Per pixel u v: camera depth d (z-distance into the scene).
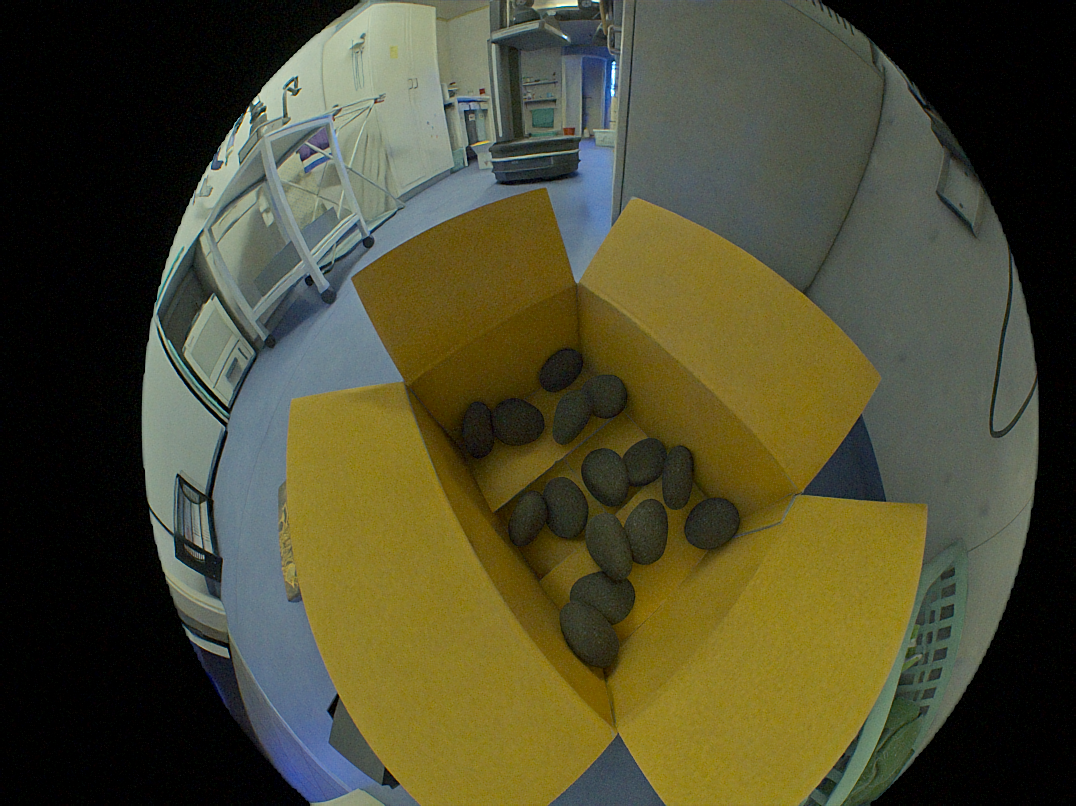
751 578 0.153
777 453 0.190
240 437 0.323
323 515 0.100
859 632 0.058
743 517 0.269
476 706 0.081
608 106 3.398
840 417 0.152
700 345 0.223
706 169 0.335
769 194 0.335
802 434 0.175
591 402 0.332
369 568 0.102
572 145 1.024
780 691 0.068
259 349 0.540
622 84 0.219
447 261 0.205
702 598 0.195
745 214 0.392
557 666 0.126
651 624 0.232
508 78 0.641
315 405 0.138
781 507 0.192
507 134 0.946
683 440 0.303
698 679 0.108
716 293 0.207
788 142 0.223
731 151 0.288
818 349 0.159
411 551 0.127
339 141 0.576
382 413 0.180
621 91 0.232
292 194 0.455
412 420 0.196
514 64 0.588
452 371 0.262
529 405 0.329
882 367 0.282
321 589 0.073
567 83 2.575
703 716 0.083
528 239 0.245
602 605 0.226
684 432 0.293
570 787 0.132
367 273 0.159
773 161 0.272
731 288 0.198
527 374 0.361
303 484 0.100
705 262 0.208
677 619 0.197
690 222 0.208
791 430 0.181
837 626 0.073
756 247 0.448
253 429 0.345
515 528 0.255
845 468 0.350
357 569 0.097
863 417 0.340
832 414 0.157
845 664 0.051
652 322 0.248
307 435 0.120
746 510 0.261
